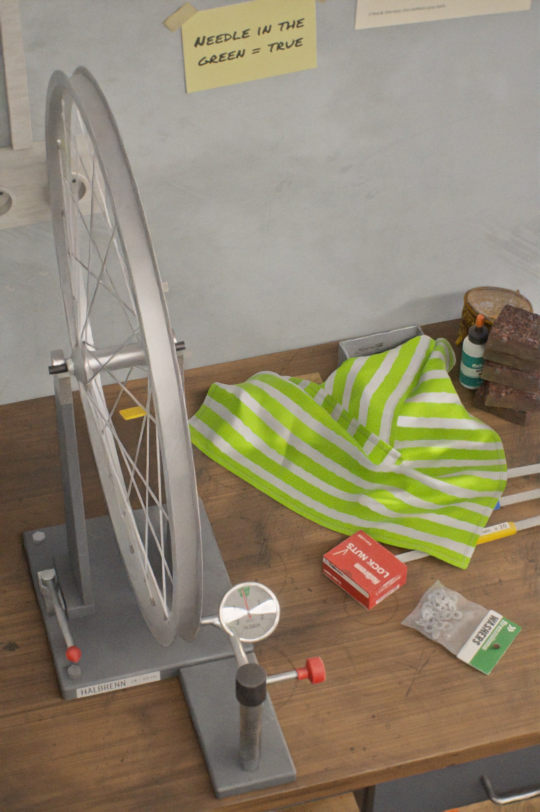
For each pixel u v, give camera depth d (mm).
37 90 1967
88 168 2007
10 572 2069
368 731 1925
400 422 2175
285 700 1951
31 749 1901
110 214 2117
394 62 2078
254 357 2323
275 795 1870
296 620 2028
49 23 1912
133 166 2077
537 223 2324
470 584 2068
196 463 2192
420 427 2181
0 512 2132
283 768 1869
